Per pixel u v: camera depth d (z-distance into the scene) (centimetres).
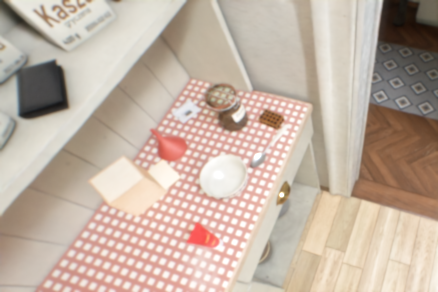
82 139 73.5
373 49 86.2
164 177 85.5
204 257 76.3
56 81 48.3
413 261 158.2
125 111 82.4
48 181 69.1
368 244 162.8
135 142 88.4
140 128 88.7
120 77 53.6
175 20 79.3
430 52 224.5
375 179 179.8
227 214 81.3
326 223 168.5
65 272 75.6
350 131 107.6
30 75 49.0
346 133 110.0
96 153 77.8
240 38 84.1
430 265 157.1
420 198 173.2
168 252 77.1
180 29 81.9
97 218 81.6
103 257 76.9
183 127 94.3
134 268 75.5
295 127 93.3
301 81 92.9
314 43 74.2
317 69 82.0
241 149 90.2
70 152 71.8
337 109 97.9
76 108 48.4
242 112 87.8
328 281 154.9
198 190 84.6
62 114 47.9
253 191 84.1
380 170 182.3
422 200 172.6
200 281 73.7
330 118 102.5
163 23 59.2
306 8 68.2
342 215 170.4
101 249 77.9
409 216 169.1
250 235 78.6
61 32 51.8
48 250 73.7
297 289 153.6
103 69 52.0
